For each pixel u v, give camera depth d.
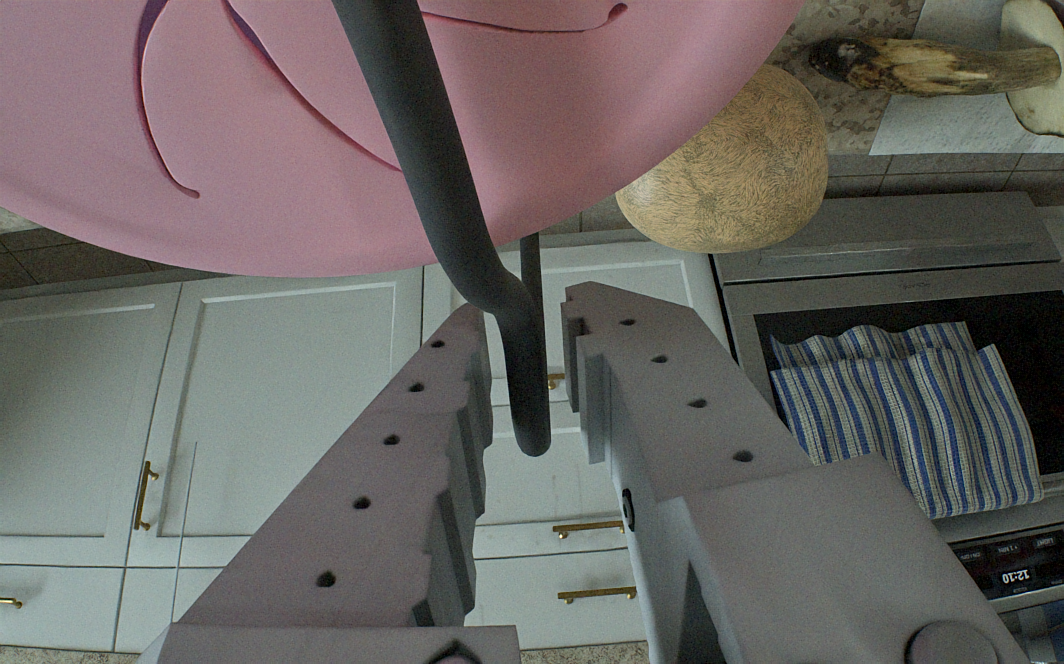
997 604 1.031
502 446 1.274
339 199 0.066
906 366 1.195
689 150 0.147
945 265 1.387
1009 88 0.152
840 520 0.052
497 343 1.387
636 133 0.061
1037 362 1.410
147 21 0.082
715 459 0.072
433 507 0.071
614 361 0.090
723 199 0.148
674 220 0.153
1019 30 0.156
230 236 0.069
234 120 0.057
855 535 0.051
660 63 0.056
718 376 0.085
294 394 1.346
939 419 1.130
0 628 1.097
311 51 0.053
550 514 1.204
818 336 1.267
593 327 0.098
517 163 0.064
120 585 1.145
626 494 0.085
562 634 1.089
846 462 0.057
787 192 0.148
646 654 1.059
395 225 0.070
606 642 1.079
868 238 1.431
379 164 0.063
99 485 1.255
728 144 0.146
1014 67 0.149
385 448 0.079
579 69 0.056
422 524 0.069
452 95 0.057
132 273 1.640
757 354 1.299
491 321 1.414
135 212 0.065
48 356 1.418
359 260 0.073
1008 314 1.319
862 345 1.234
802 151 0.147
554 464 1.252
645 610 0.081
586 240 1.625
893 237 1.430
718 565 0.050
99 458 1.286
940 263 1.390
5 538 1.190
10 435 1.317
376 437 0.081
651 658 0.080
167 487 1.249
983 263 1.387
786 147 0.146
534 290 0.179
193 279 1.622
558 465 1.251
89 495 1.245
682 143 0.065
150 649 0.053
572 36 0.053
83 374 1.390
